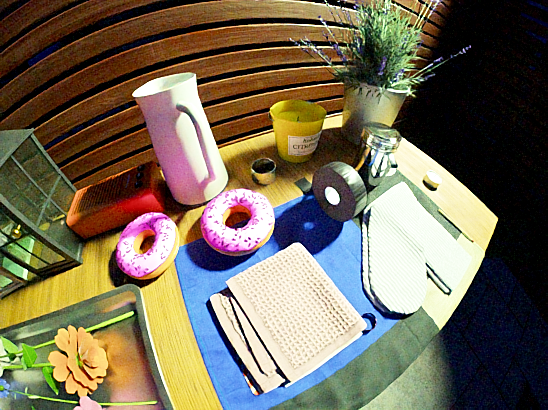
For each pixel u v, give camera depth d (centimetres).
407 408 46.6
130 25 21.5
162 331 17.9
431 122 105.8
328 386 13.6
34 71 15.8
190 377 14.5
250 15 29.7
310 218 28.4
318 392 13.3
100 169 36.8
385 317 17.9
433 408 41.7
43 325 14.0
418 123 96.1
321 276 20.4
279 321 17.8
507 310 61.3
